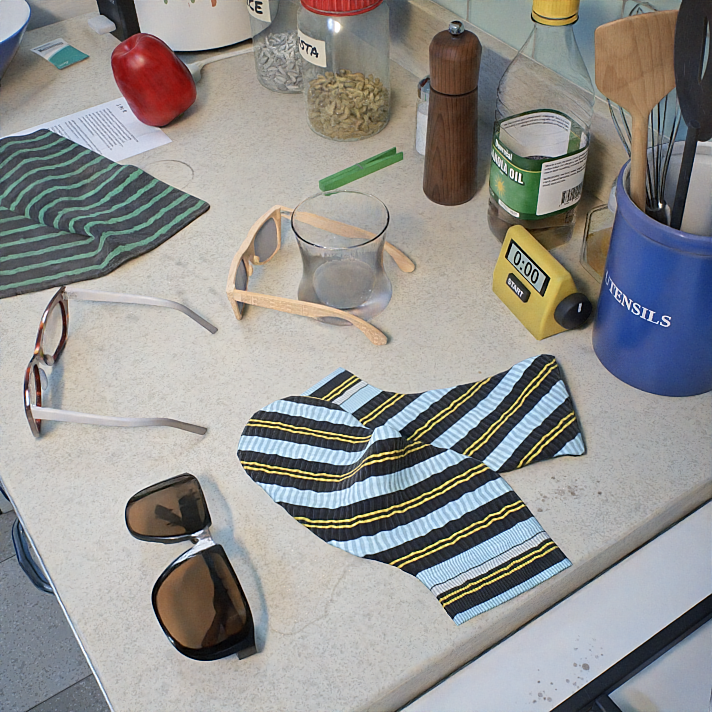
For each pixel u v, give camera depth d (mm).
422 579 628
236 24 1139
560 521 660
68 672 1564
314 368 776
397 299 833
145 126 1058
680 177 608
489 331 800
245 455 709
